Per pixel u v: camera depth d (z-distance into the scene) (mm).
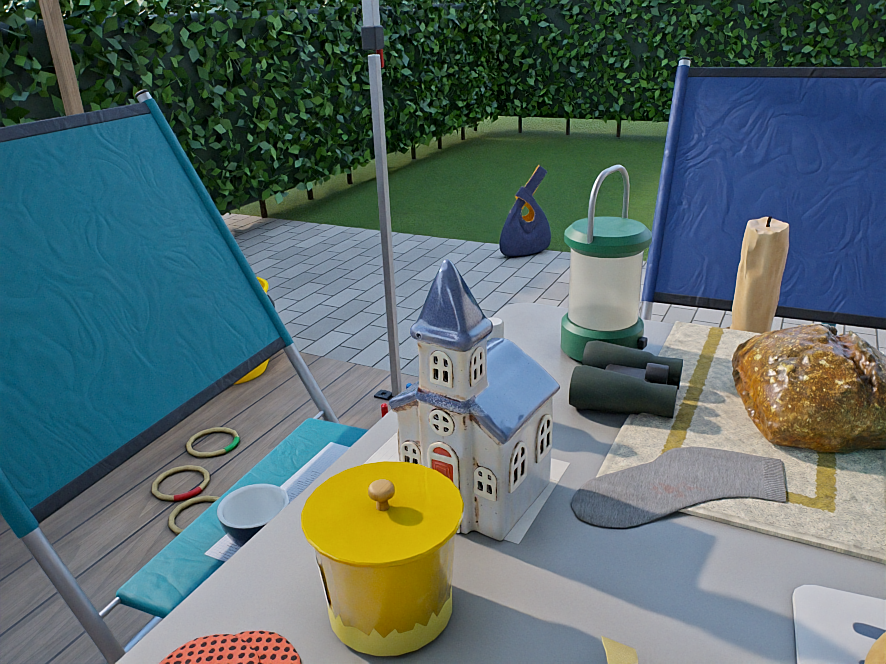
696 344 905
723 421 741
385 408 1843
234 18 3467
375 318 2816
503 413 561
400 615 473
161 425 1039
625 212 870
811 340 708
